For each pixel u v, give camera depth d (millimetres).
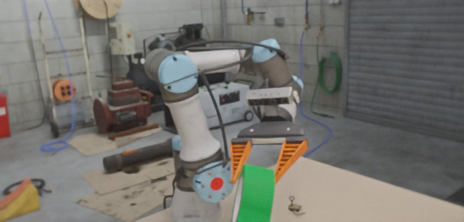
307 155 3790
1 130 4794
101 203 3070
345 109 4895
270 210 623
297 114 5171
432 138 4069
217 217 1024
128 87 4719
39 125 5231
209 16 6712
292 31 5439
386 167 3448
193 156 854
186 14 6441
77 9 5358
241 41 836
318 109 5345
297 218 1007
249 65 932
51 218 2897
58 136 4693
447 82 3930
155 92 5601
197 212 997
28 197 2973
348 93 4833
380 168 3434
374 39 4447
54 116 4795
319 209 1044
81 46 5526
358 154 3762
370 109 4644
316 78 5271
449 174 3255
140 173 3572
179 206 1004
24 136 4867
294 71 5548
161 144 3837
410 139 4074
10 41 4996
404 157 3637
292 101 800
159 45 5611
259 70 892
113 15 5729
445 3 3812
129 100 4708
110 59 5379
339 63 4861
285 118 820
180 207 1002
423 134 4197
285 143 767
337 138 4217
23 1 5016
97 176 3566
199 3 6556
